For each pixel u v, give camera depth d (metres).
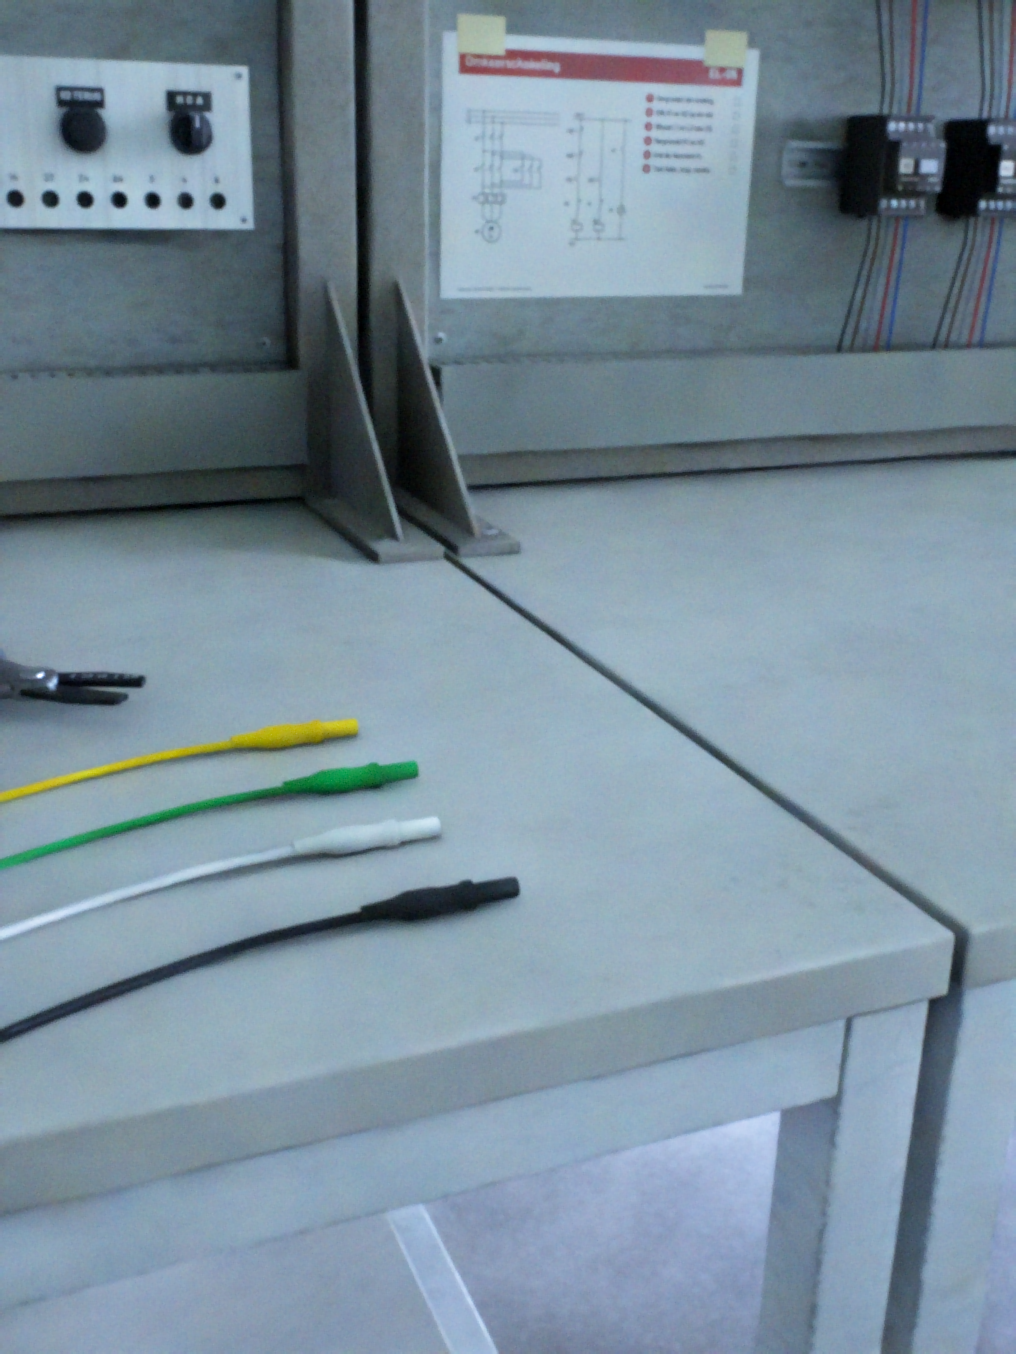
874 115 1.162
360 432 1.008
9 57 0.908
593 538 1.008
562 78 1.095
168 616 0.816
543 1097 0.453
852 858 0.560
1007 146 1.174
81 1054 0.418
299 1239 1.095
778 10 1.145
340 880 0.523
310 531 1.009
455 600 0.859
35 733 0.648
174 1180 0.411
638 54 1.112
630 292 1.173
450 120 1.073
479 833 0.562
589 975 0.465
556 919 0.499
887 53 1.194
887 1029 0.503
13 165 0.928
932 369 1.247
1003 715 0.697
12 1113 0.392
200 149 0.953
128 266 1.020
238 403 1.026
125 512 1.050
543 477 1.165
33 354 1.015
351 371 1.012
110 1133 0.393
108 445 1.001
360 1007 0.445
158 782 0.600
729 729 0.672
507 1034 0.435
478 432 1.104
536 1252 1.395
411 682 0.722
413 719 0.674
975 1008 0.518
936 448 1.307
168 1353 0.988
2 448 0.975
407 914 0.491
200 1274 1.058
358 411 1.007
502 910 0.504
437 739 0.652
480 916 0.500
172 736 0.648
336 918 0.484
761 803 0.594
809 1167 0.529
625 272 1.166
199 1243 0.421
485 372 1.090
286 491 1.086
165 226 0.976
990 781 0.621
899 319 1.282
